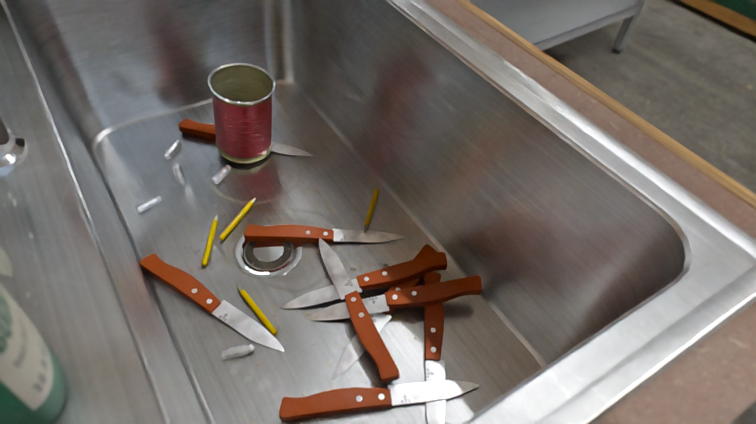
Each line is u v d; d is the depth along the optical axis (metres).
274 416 0.554
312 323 0.627
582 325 0.534
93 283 0.346
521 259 0.580
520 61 0.553
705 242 0.395
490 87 0.528
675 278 0.389
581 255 0.503
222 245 0.698
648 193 0.427
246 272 0.670
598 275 0.494
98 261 0.358
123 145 0.817
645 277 0.441
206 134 0.830
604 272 0.487
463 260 0.680
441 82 0.591
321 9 0.771
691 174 0.448
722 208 0.423
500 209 0.580
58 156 0.422
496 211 0.587
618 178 0.440
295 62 0.912
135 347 0.318
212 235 0.701
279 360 0.595
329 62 0.808
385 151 0.755
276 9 0.857
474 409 0.569
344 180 0.791
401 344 0.615
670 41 2.373
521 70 0.541
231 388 0.572
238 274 0.669
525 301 0.601
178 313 0.629
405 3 0.619
